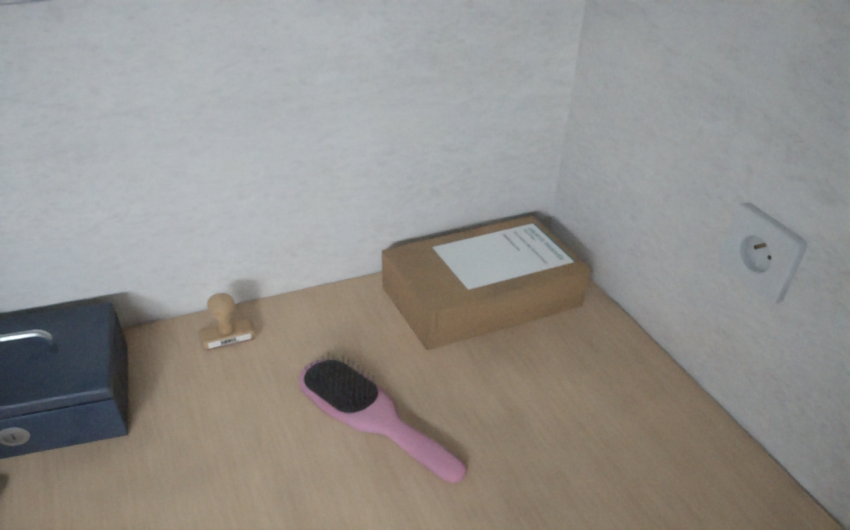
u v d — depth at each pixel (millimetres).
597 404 860
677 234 859
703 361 874
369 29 827
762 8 671
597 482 773
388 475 775
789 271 707
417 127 930
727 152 755
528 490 763
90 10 711
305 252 987
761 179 723
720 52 730
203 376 885
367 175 947
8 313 880
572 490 764
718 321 832
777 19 659
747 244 759
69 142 781
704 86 761
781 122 683
